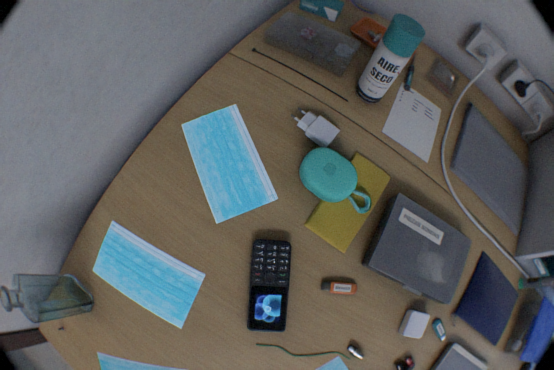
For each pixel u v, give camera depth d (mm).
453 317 337
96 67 246
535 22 205
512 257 380
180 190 380
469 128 442
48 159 247
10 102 144
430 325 342
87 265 336
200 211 374
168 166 389
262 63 451
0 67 105
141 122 409
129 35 260
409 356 319
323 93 440
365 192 395
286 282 341
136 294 332
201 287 345
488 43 349
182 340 320
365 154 414
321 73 453
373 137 423
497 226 397
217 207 376
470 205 404
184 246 359
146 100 385
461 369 309
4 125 149
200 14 350
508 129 472
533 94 334
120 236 353
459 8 358
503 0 240
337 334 337
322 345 331
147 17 263
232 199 379
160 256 351
